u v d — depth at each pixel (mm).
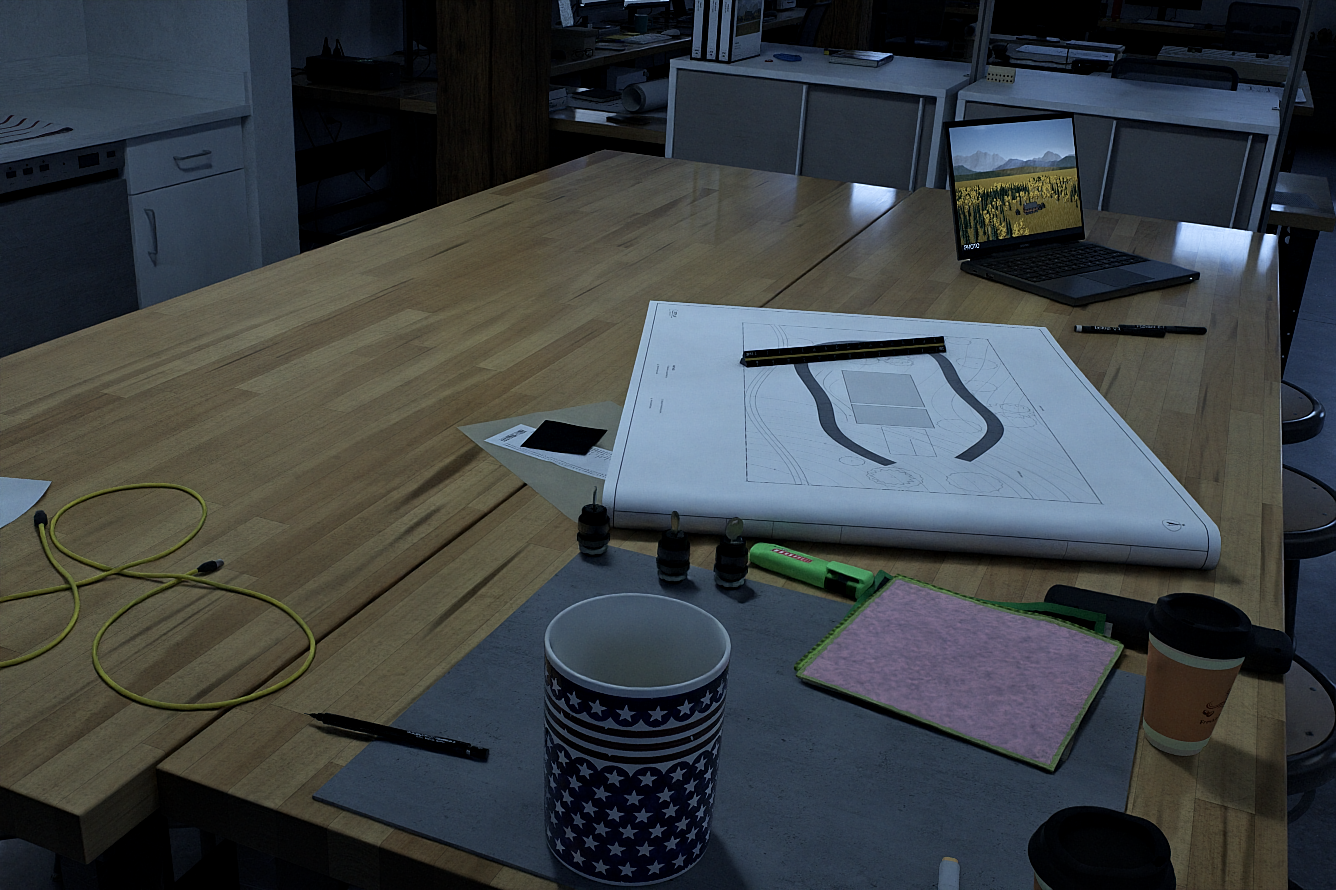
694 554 1316
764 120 3872
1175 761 1039
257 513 1345
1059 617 1207
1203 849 943
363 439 1533
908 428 1569
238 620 1154
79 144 3631
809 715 1065
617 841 855
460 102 4437
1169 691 1024
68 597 1173
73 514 1320
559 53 6516
